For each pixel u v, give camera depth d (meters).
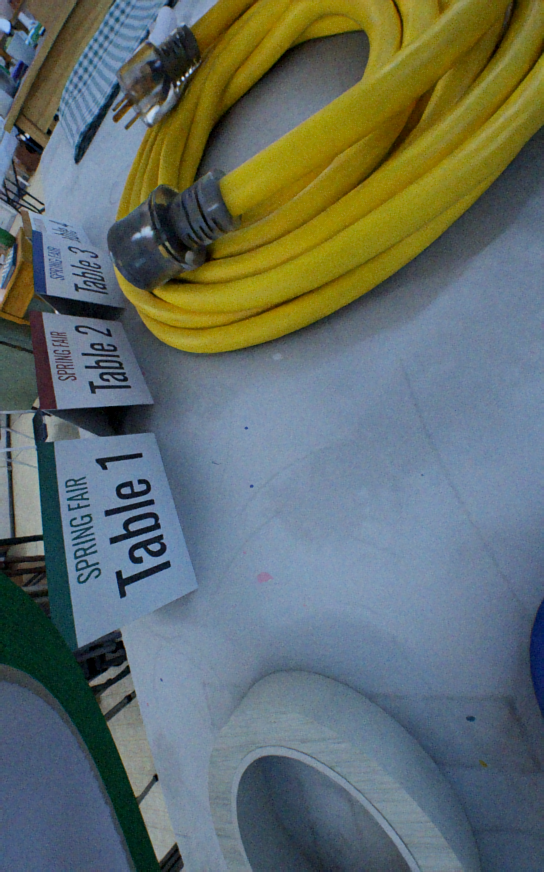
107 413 0.235
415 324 0.108
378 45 0.100
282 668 0.121
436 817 0.069
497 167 0.080
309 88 0.157
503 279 0.093
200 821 0.134
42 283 0.211
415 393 0.105
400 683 0.095
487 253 0.097
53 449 0.154
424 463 0.101
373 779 0.077
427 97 0.101
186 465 0.173
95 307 0.288
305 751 0.089
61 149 0.526
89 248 0.277
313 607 0.117
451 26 0.068
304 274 0.109
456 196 0.085
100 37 0.429
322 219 0.104
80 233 0.337
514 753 0.075
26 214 0.306
